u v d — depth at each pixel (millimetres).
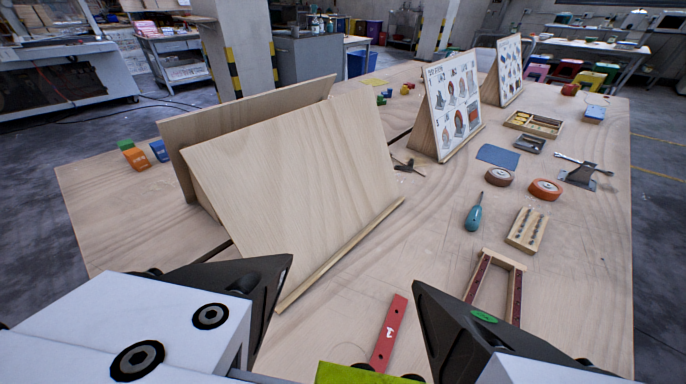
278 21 9915
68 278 1352
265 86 2510
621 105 1293
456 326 83
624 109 1248
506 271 512
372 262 525
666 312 1247
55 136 2629
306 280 478
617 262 533
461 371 77
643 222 1740
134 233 579
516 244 554
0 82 2635
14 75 2680
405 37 7006
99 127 2811
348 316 437
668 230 1683
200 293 64
